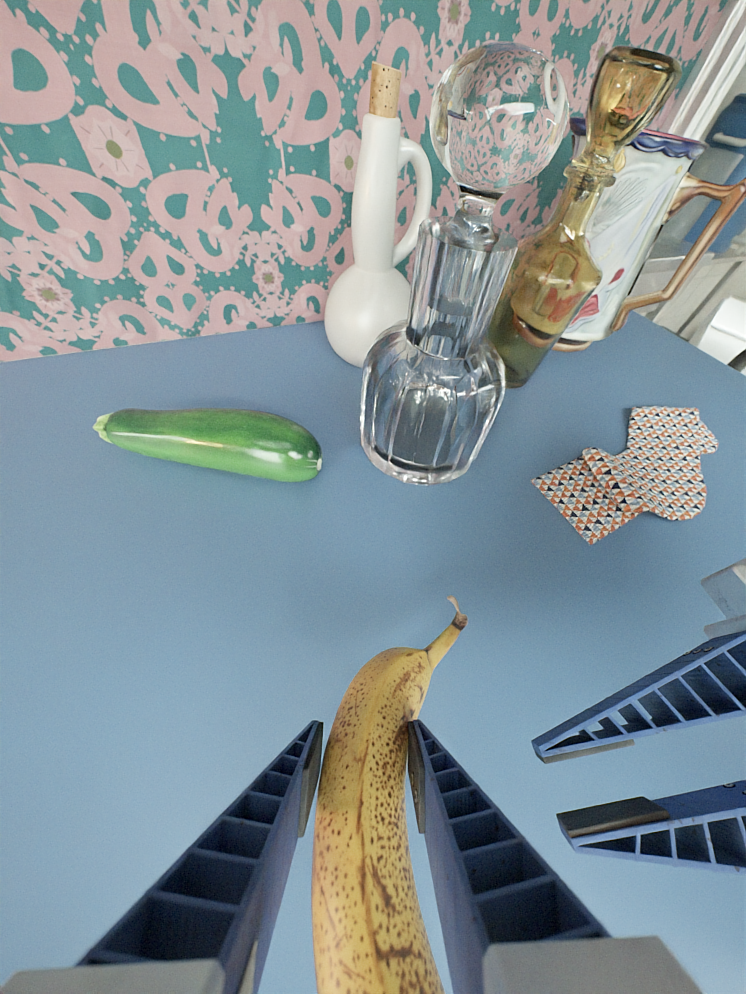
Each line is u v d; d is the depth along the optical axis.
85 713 0.170
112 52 0.226
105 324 0.337
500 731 0.186
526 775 0.176
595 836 0.100
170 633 0.197
